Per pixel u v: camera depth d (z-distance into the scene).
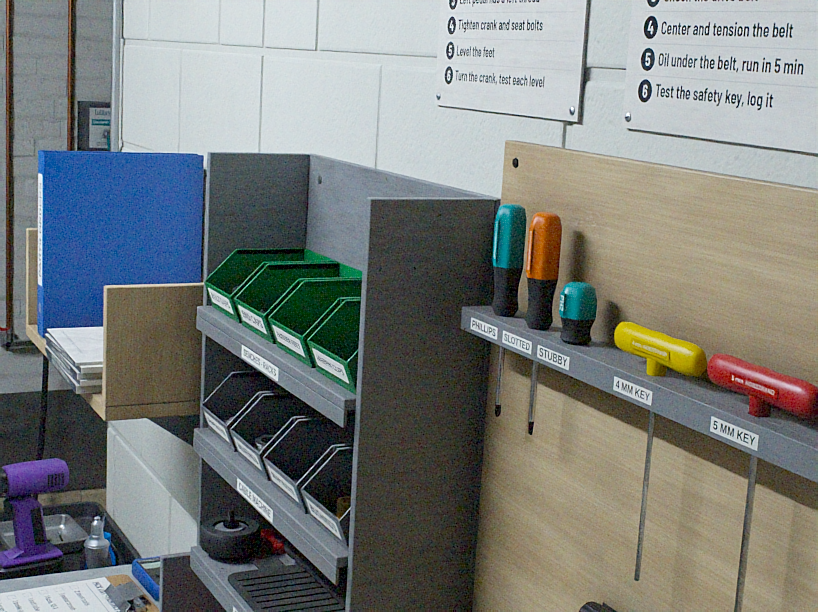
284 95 1.852
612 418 1.143
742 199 0.984
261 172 1.717
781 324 0.952
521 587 1.289
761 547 0.979
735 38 1.004
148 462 2.557
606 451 1.152
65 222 2.078
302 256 1.751
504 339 1.205
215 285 1.704
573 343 1.129
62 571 2.510
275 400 1.645
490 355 1.327
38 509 2.460
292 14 1.814
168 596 1.774
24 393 4.535
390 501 1.328
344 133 1.673
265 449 1.538
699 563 1.044
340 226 1.661
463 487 1.365
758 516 0.980
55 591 2.241
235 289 1.694
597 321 1.158
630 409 1.119
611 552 1.151
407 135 1.513
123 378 1.731
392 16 1.537
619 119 1.148
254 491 1.538
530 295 1.180
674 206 1.057
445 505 1.359
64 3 4.358
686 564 1.058
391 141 1.550
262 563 1.718
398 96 1.530
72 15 4.346
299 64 1.799
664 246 1.070
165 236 2.159
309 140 1.776
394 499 1.330
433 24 1.448
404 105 1.517
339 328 1.404
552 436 1.230
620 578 1.140
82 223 2.091
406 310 1.294
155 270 2.162
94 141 4.348
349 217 1.636
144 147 2.510
